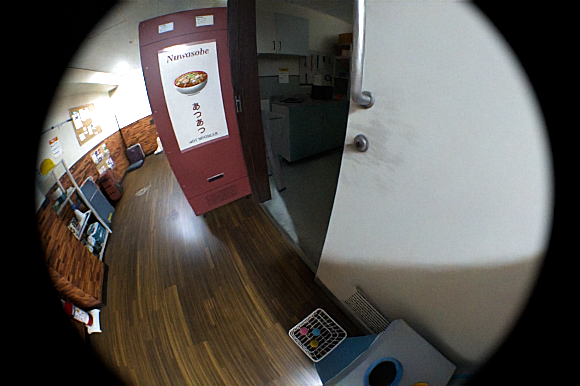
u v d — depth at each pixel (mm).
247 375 476
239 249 1196
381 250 393
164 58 555
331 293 829
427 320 275
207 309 790
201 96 865
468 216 170
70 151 620
